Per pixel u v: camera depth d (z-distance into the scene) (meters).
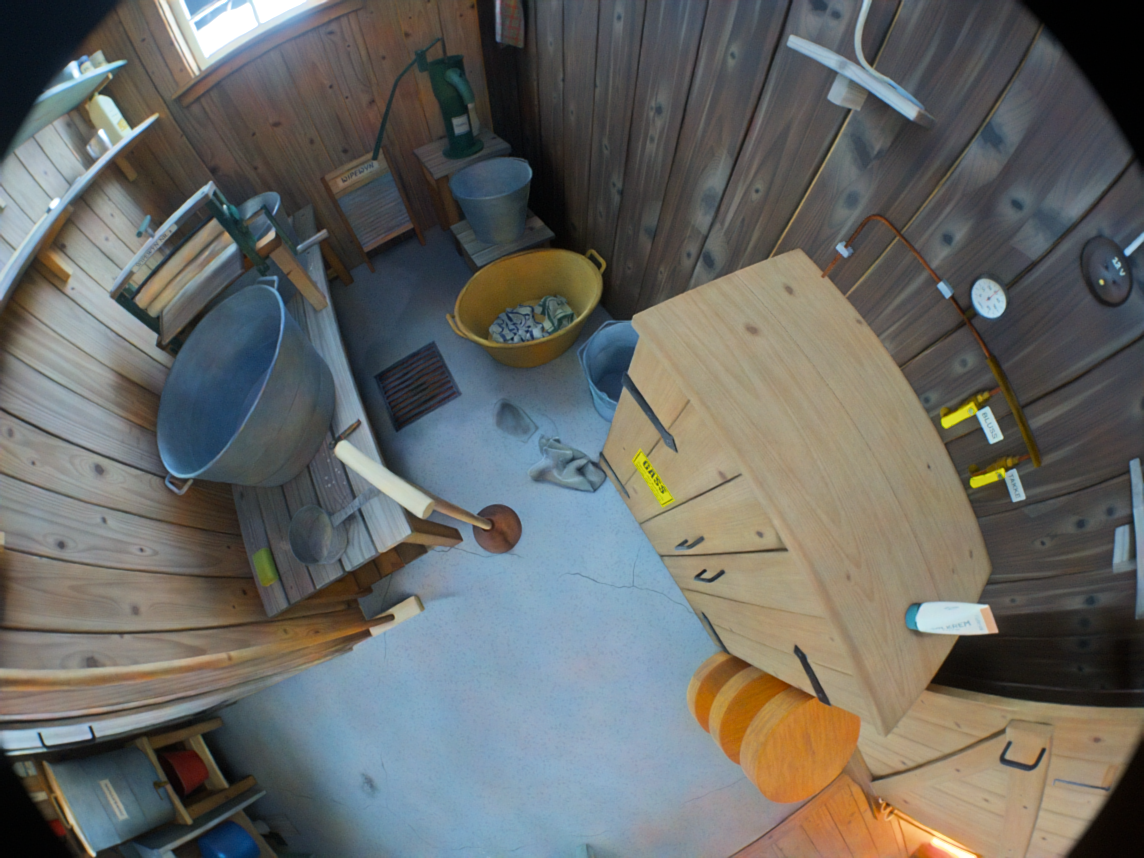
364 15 0.463
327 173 1.006
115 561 0.271
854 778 0.762
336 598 0.900
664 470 0.687
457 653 1.064
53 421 0.170
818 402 0.429
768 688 0.751
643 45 0.435
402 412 1.305
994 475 0.300
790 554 0.410
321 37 0.457
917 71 0.120
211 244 0.466
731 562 0.603
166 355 0.569
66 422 0.206
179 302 0.494
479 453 1.260
